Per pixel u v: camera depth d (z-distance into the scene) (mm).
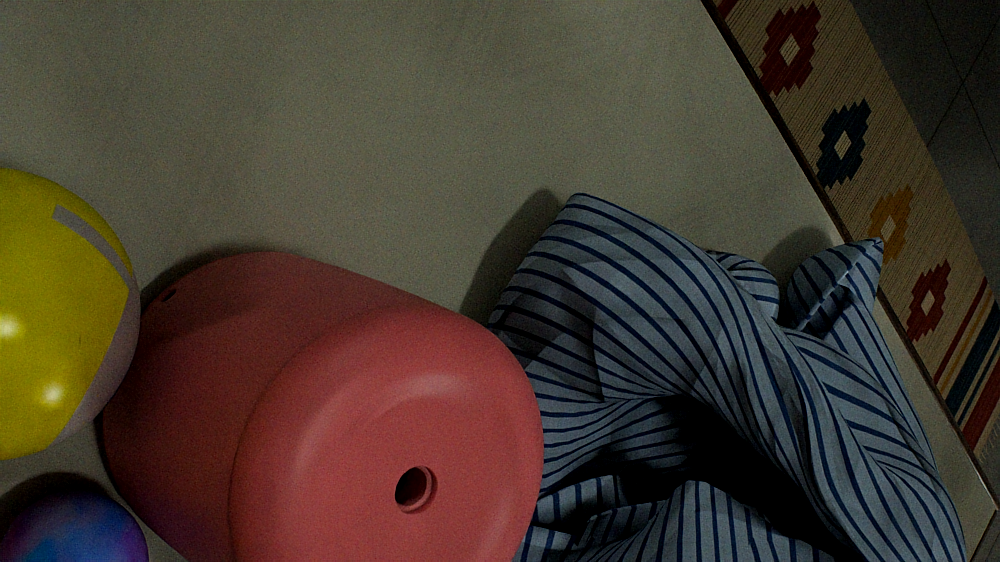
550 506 313
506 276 336
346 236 299
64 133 248
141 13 256
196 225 271
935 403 512
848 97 1656
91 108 251
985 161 1958
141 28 256
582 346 295
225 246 277
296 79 283
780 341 290
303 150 287
